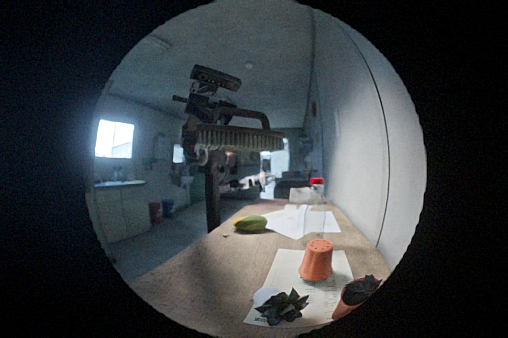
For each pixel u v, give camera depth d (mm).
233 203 4538
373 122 399
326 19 407
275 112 3323
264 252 402
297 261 343
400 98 187
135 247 1363
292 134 4591
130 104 1916
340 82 681
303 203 996
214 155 799
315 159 2065
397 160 266
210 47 1180
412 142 179
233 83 316
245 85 2117
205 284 243
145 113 2354
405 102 166
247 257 374
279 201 1095
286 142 8682
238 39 1095
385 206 316
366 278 132
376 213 375
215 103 321
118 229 1308
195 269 293
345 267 271
